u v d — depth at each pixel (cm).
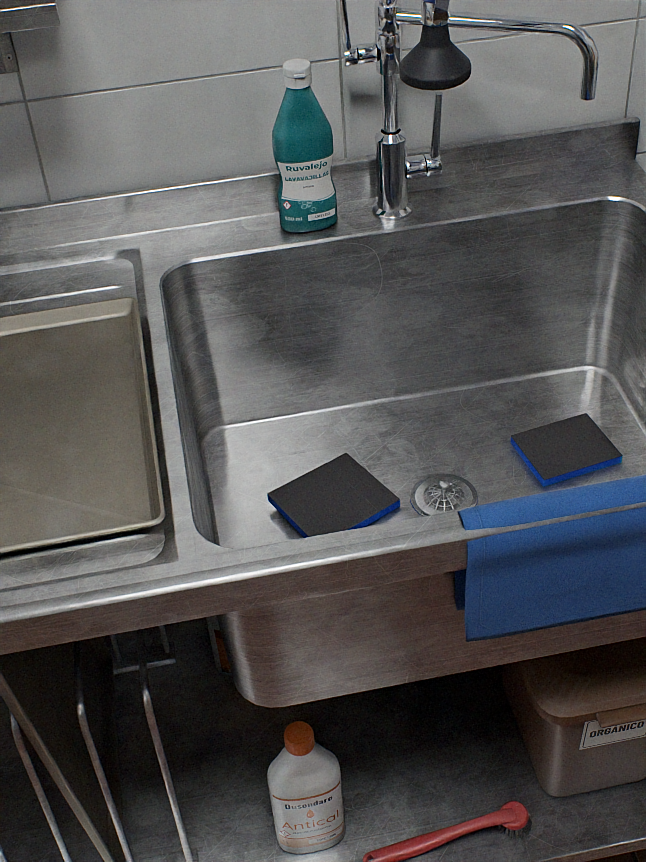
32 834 169.6
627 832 164.6
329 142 146.4
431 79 117.9
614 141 160.9
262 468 161.3
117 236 155.7
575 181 159.9
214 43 143.1
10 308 145.6
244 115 150.0
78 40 139.7
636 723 157.2
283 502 152.3
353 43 146.4
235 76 146.3
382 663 129.2
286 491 153.8
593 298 166.3
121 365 134.9
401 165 150.6
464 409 168.2
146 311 142.4
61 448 124.5
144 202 153.3
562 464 156.5
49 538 114.5
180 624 197.6
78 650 143.6
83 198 151.9
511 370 171.9
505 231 156.7
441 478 157.5
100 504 117.7
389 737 178.5
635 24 152.1
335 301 158.6
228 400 165.6
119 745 180.2
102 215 153.4
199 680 188.6
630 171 161.1
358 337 163.0
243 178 153.8
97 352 137.0
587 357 172.8
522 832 165.5
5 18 116.8
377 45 140.7
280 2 141.3
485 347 168.3
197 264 151.0
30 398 131.2
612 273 163.0
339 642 125.0
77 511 117.1
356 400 170.0
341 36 145.6
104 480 120.3
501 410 167.6
